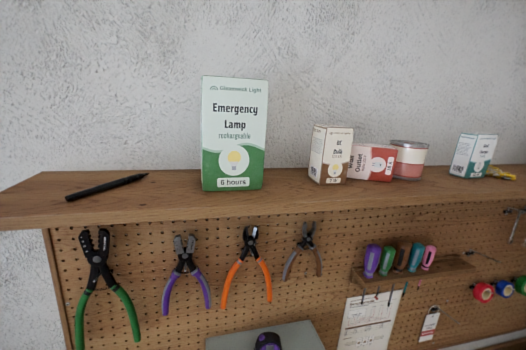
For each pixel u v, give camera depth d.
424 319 0.875
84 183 0.424
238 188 0.431
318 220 0.637
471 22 0.600
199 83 0.495
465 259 0.830
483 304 0.933
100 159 0.493
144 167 0.518
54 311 0.564
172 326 0.626
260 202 0.389
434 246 0.774
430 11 0.567
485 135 0.560
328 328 0.770
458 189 0.505
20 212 0.317
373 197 0.436
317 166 0.486
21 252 0.509
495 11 0.607
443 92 0.640
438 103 0.647
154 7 0.441
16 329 0.555
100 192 0.391
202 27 0.468
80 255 0.517
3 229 0.307
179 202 0.372
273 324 0.708
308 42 0.522
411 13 0.558
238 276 0.629
